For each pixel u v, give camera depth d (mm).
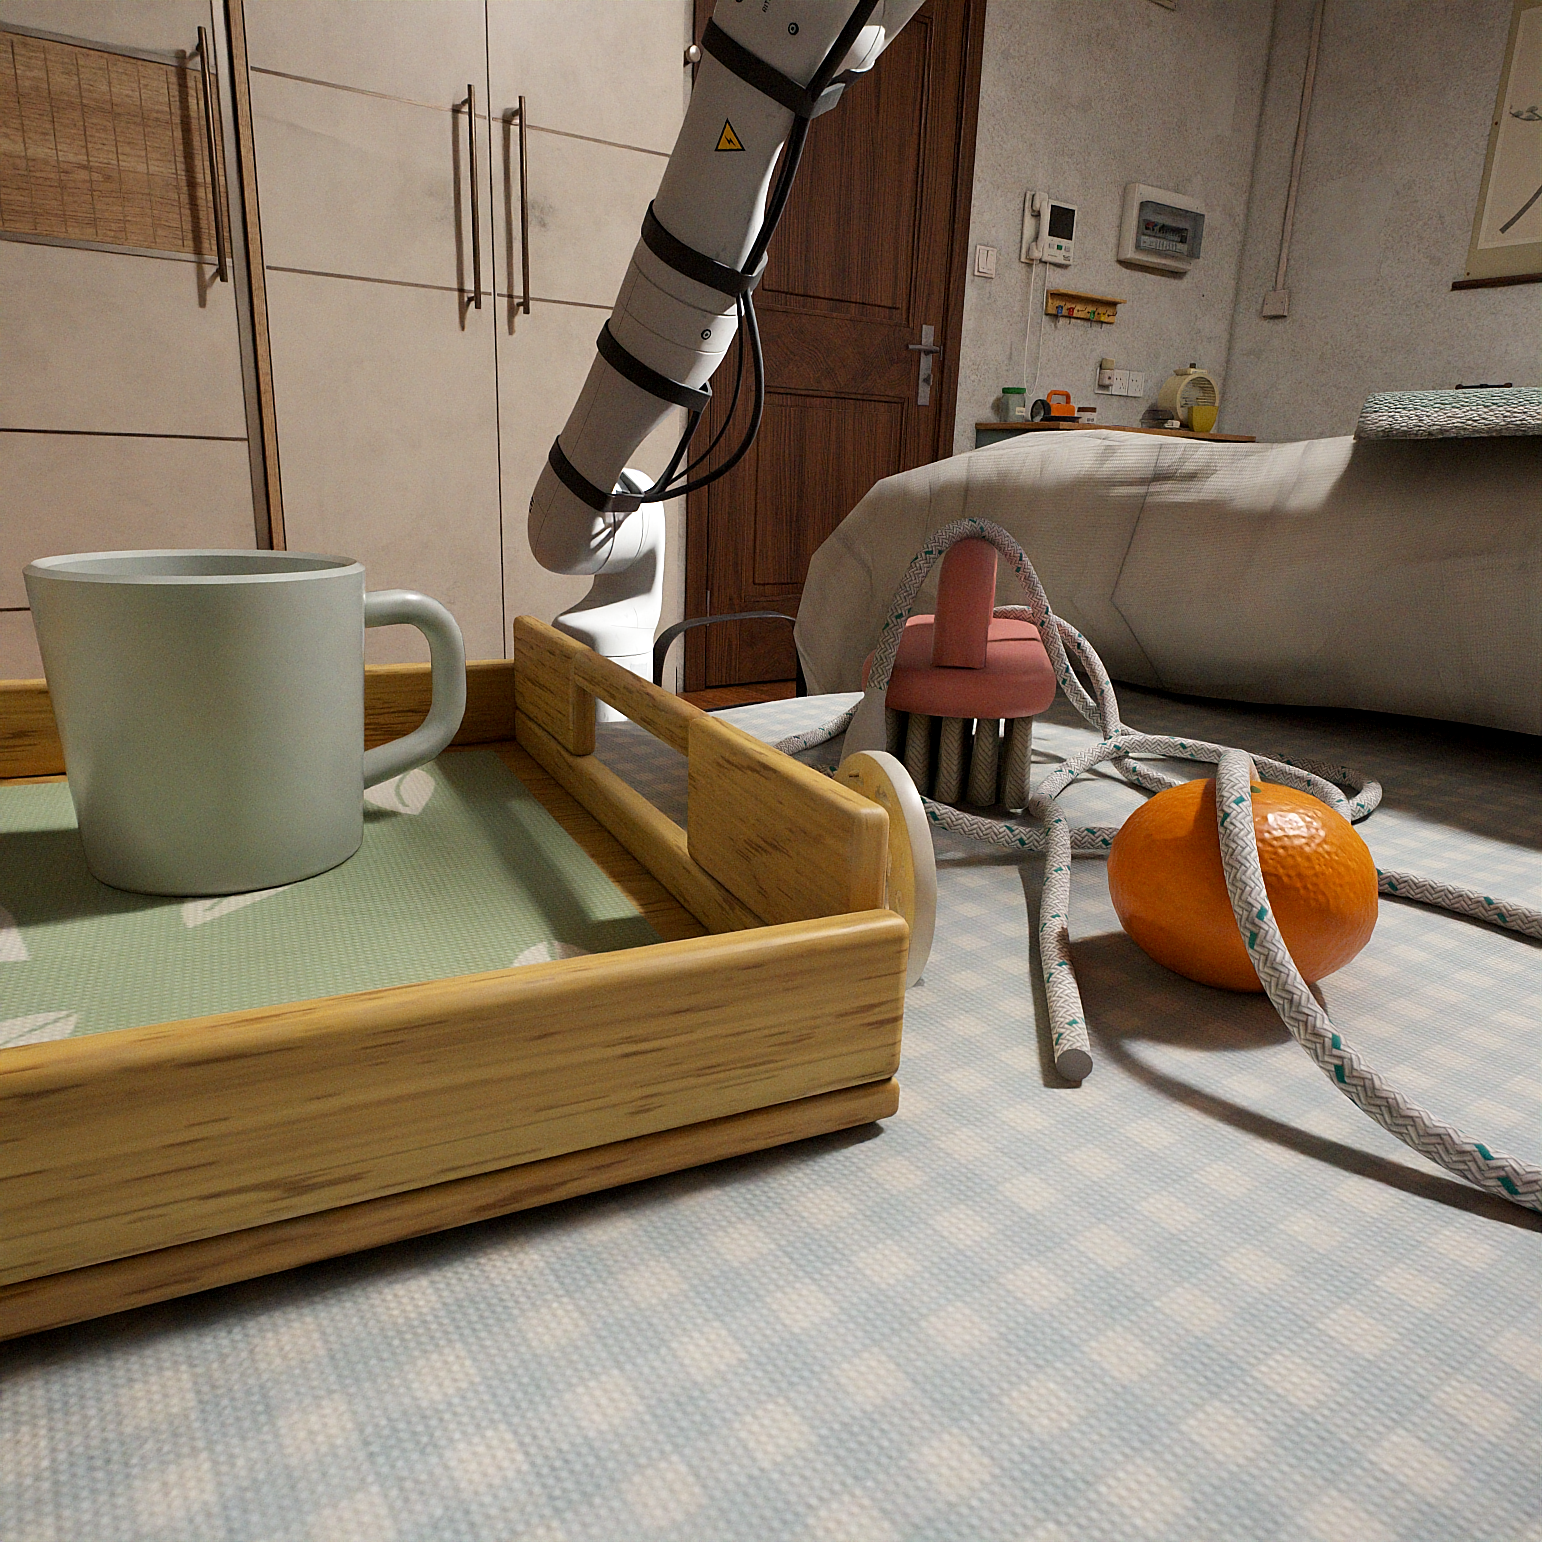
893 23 741
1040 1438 143
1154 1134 209
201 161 1776
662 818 305
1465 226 3552
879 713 369
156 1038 149
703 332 825
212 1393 146
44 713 365
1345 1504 134
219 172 1793
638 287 816
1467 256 3558
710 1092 187
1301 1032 213
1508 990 275
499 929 263
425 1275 168
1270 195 4058
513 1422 143
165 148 1745
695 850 267
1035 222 3553
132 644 252
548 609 2275
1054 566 593
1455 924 313
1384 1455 141
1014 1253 176
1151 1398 149
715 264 787
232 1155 155
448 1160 169
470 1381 149
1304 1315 165
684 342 828
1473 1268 175
